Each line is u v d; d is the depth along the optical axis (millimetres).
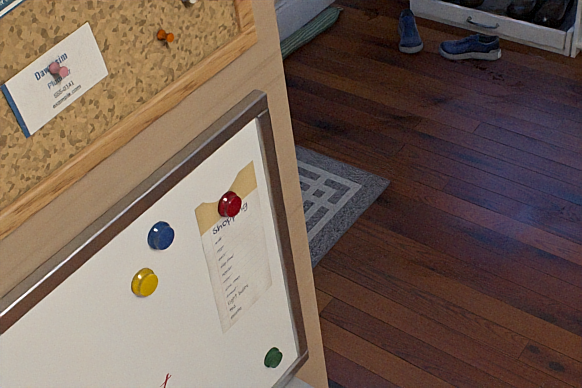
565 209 2533
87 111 637
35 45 573
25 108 584
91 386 762
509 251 2428
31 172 611
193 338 878
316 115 3072
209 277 862
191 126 768
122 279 744
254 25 793
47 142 614
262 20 800
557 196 2582
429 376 2127
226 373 965
